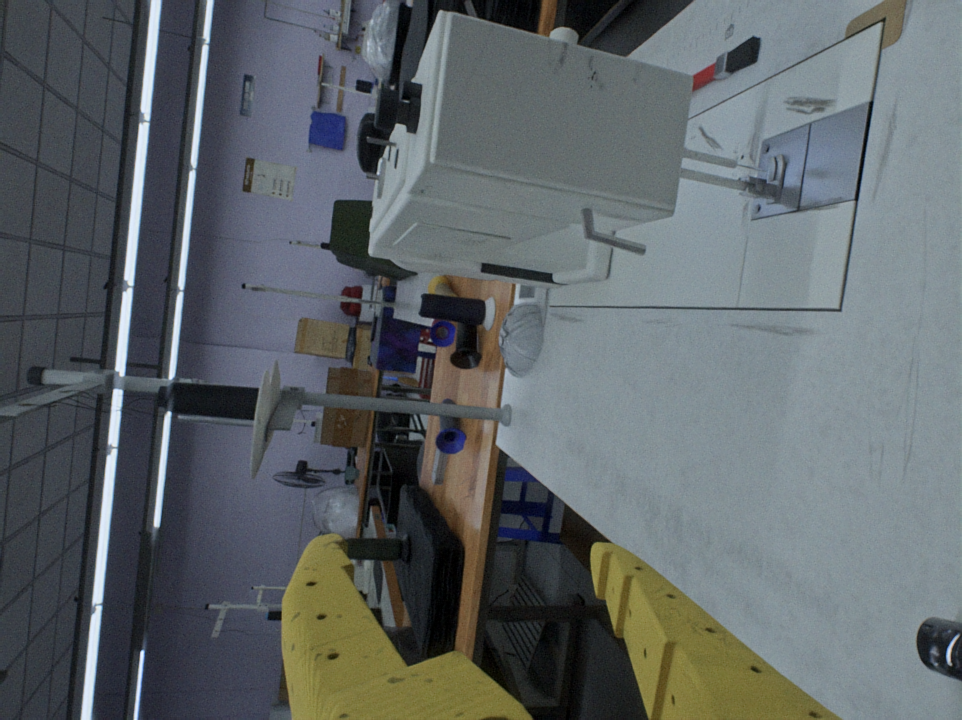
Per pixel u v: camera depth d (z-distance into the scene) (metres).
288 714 7.282
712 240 0.500
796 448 0.391
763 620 0.402
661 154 0.354
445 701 0.063
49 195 4.719
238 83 7.054
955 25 0.318
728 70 0.497
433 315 1.111
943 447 0.300
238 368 7.187
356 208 2.102
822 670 0.353
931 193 0.320
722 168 0.497
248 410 0.780
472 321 1.131
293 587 0.103
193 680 7.448
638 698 1.827
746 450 0.435
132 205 4.120
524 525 2.932
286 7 7.123
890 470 0.326
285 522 7.584
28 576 5.111
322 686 0.080
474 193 0.371
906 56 0.344
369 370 3.905
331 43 7.282
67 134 4.905
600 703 2.043
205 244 7.098
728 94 0.503
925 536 0.303
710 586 0.457
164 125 6.891
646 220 0.387
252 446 0.622
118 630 7.184
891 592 0.318
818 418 0.376
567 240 0.666
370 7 7.364
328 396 0.902
